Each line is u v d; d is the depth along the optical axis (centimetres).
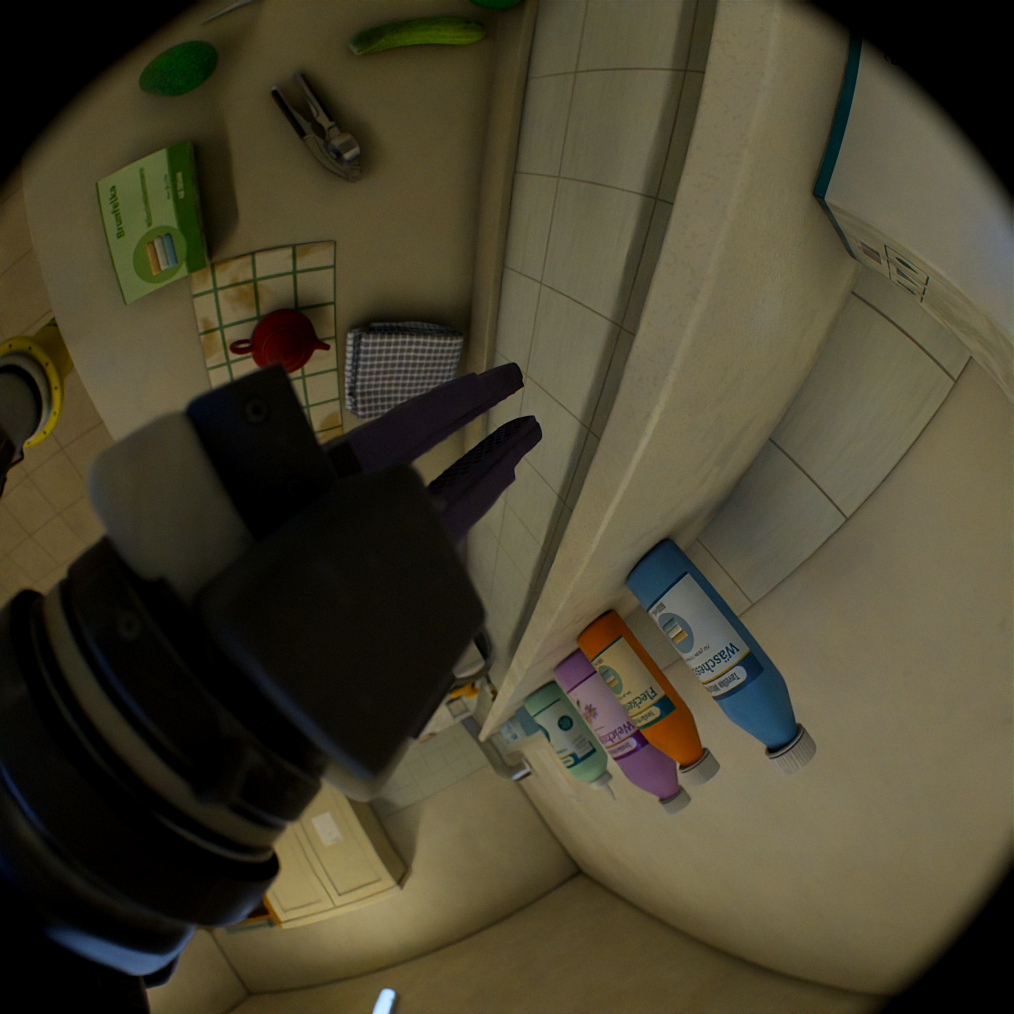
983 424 8.9
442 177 35.5
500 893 193.2
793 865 32.6
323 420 56.4
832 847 25.7
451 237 44.0
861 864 20.1
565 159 28.3
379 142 27.6
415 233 40.9
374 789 6.2
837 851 24.7
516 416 62.0
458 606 5.8
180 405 38.4
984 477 9.8
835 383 19.1
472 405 11.6
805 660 29.6
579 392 46.3
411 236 41.0
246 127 17.2
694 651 24.7
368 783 6.1
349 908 141.3
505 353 56.9
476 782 247.6
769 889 38.0
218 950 102.9
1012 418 6.3
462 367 64.9
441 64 20.5
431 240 43.0
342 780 5.7
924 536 15.9
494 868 206.0
